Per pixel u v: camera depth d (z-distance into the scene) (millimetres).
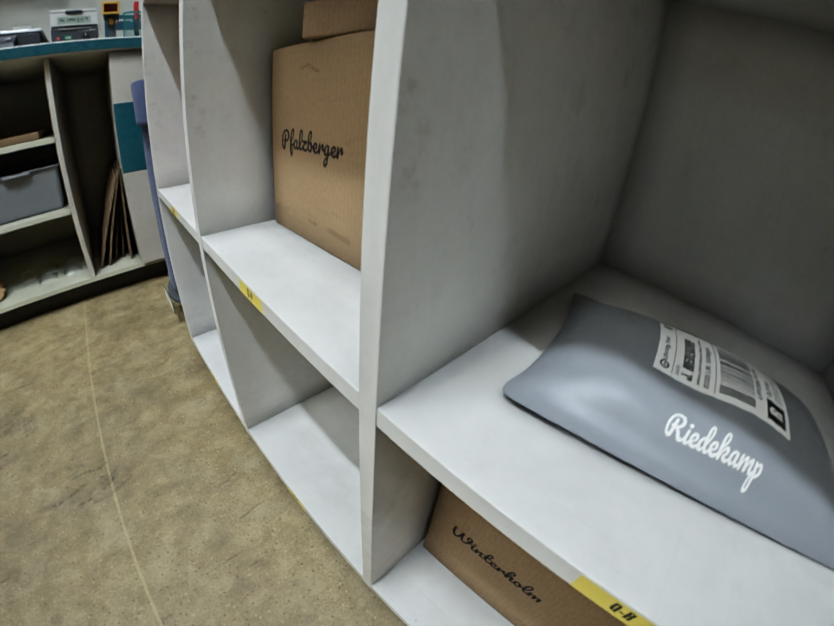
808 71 227
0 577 332
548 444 210
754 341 357
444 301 223
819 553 128
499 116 178
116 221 1136
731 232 359
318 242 423
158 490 582
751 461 167
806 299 309
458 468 190
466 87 150
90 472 568
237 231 453
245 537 548
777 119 273
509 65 163
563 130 238
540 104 201
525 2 147
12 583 335
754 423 179
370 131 144
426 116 142
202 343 841
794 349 333
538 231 282
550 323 334
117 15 851
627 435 204
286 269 370
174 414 750
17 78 784
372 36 256
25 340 842
